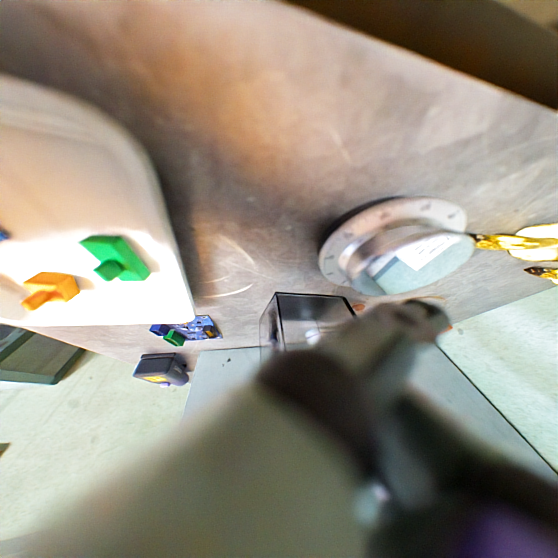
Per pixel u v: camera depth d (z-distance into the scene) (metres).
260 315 0.191
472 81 0.055
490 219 0.108
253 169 0.069
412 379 0.295
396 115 0.060
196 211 0.081
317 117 0.058
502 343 0.278
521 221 0.113
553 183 0.091
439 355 0.345
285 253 0.112
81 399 0.572
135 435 0.523
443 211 0.074
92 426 0.525
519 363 0.260
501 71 0.076
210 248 0.101
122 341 0.206
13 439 0.481
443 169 0.078
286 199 0.081
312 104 0.055
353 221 0.075
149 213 0.060
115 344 0.212
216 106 0.053
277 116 0.057
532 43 0.060
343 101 0.056
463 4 0.051
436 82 0.054
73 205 0.070
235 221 0.088
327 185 0.078
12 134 0.051
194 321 0.179
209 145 0.061
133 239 0.087
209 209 0.081
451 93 0.057
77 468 0.458
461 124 0.065
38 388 0.578
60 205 0.069
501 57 0.068
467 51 0.068
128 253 0.087
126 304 0.133
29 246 0.083
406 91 0.055
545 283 0.213
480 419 0.259
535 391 0.245
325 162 0.070
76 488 0.433
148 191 0.054
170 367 0.255
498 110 0.062
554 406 0.229
